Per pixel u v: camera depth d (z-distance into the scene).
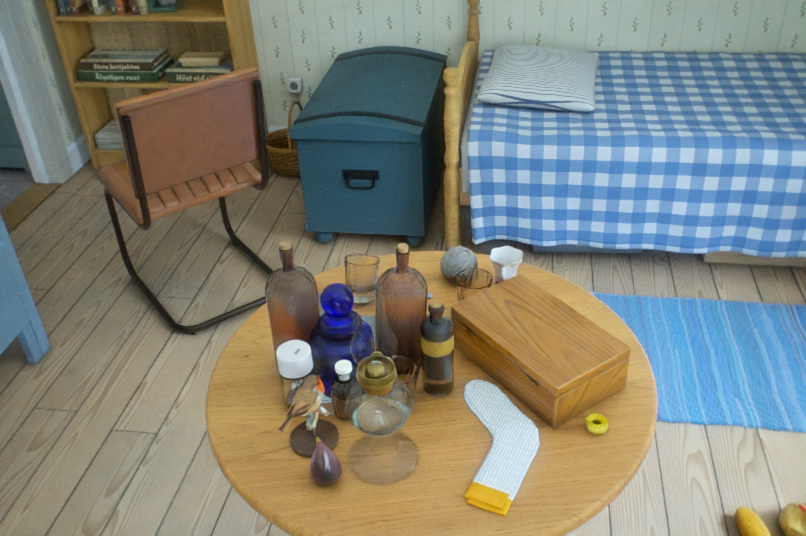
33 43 3.470
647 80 3.147
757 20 3.294
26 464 2.279
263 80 3.770
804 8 3.241
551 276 1.663
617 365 1.324
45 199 3.624
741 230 2.744
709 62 3.254
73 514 2.124
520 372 1.321
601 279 2.928
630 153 2.660
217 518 2.094
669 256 3.038
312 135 2.904
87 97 3.738
